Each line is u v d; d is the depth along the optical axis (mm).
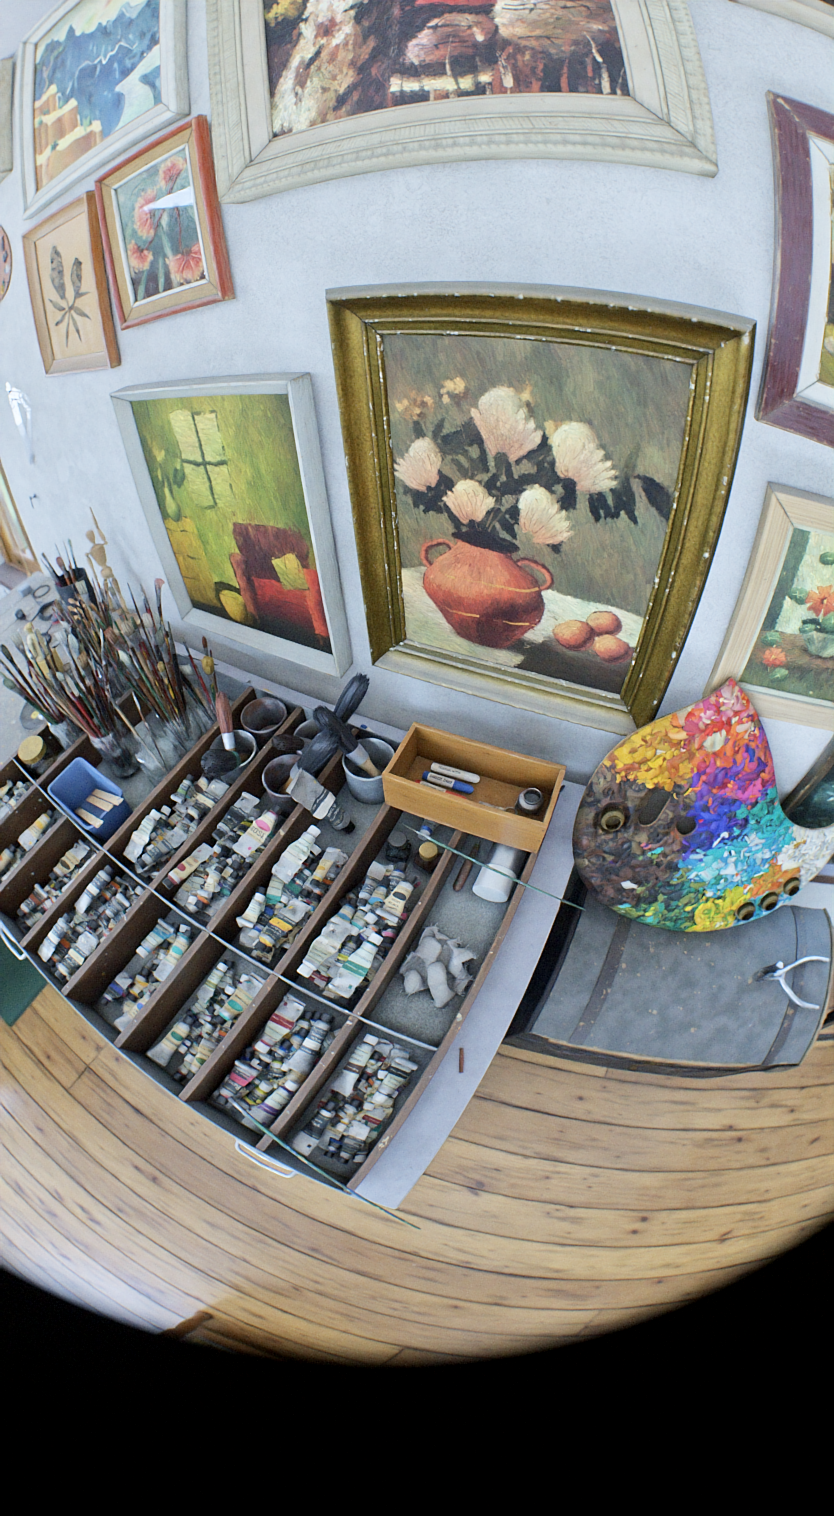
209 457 917
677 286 439
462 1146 706
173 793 911
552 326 508
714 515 517
